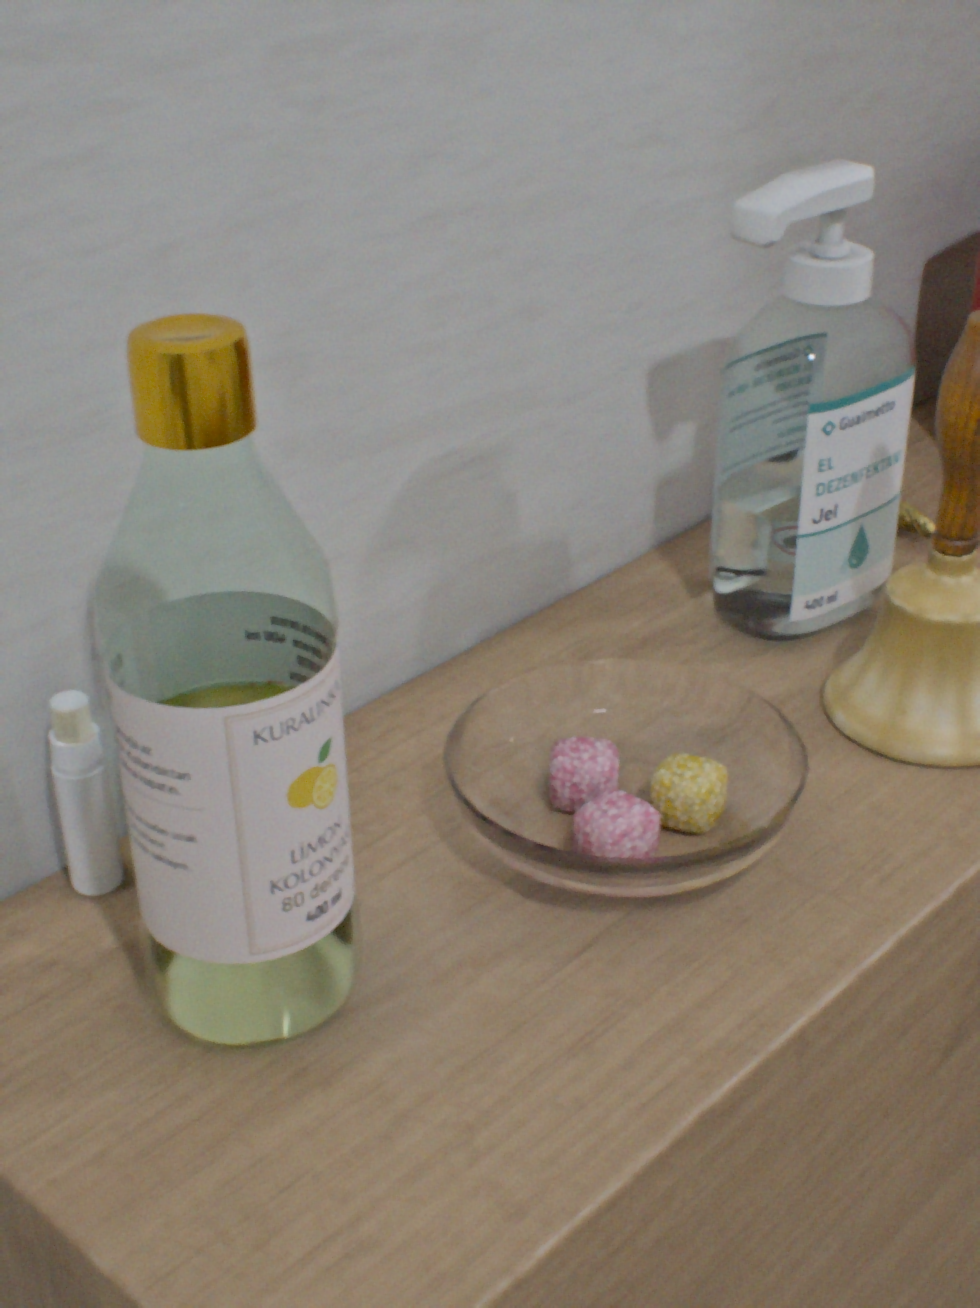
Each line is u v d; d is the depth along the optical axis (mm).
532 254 662
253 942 487
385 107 582
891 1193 708
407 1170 472
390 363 626
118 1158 477
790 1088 593
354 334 608
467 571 701
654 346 740
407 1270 444
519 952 549
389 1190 466
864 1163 672
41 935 559
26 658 552
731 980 536
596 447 735
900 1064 663
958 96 852
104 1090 500
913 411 920
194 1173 472
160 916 492
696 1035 516
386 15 569
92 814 560
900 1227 732
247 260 562
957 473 609
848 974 538
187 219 539
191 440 426
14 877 581
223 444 429
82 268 517
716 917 563
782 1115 596
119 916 567
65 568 551
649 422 757
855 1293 718
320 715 467
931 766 635
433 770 637
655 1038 515
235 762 456
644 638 718
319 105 561
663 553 783
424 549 676
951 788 623
